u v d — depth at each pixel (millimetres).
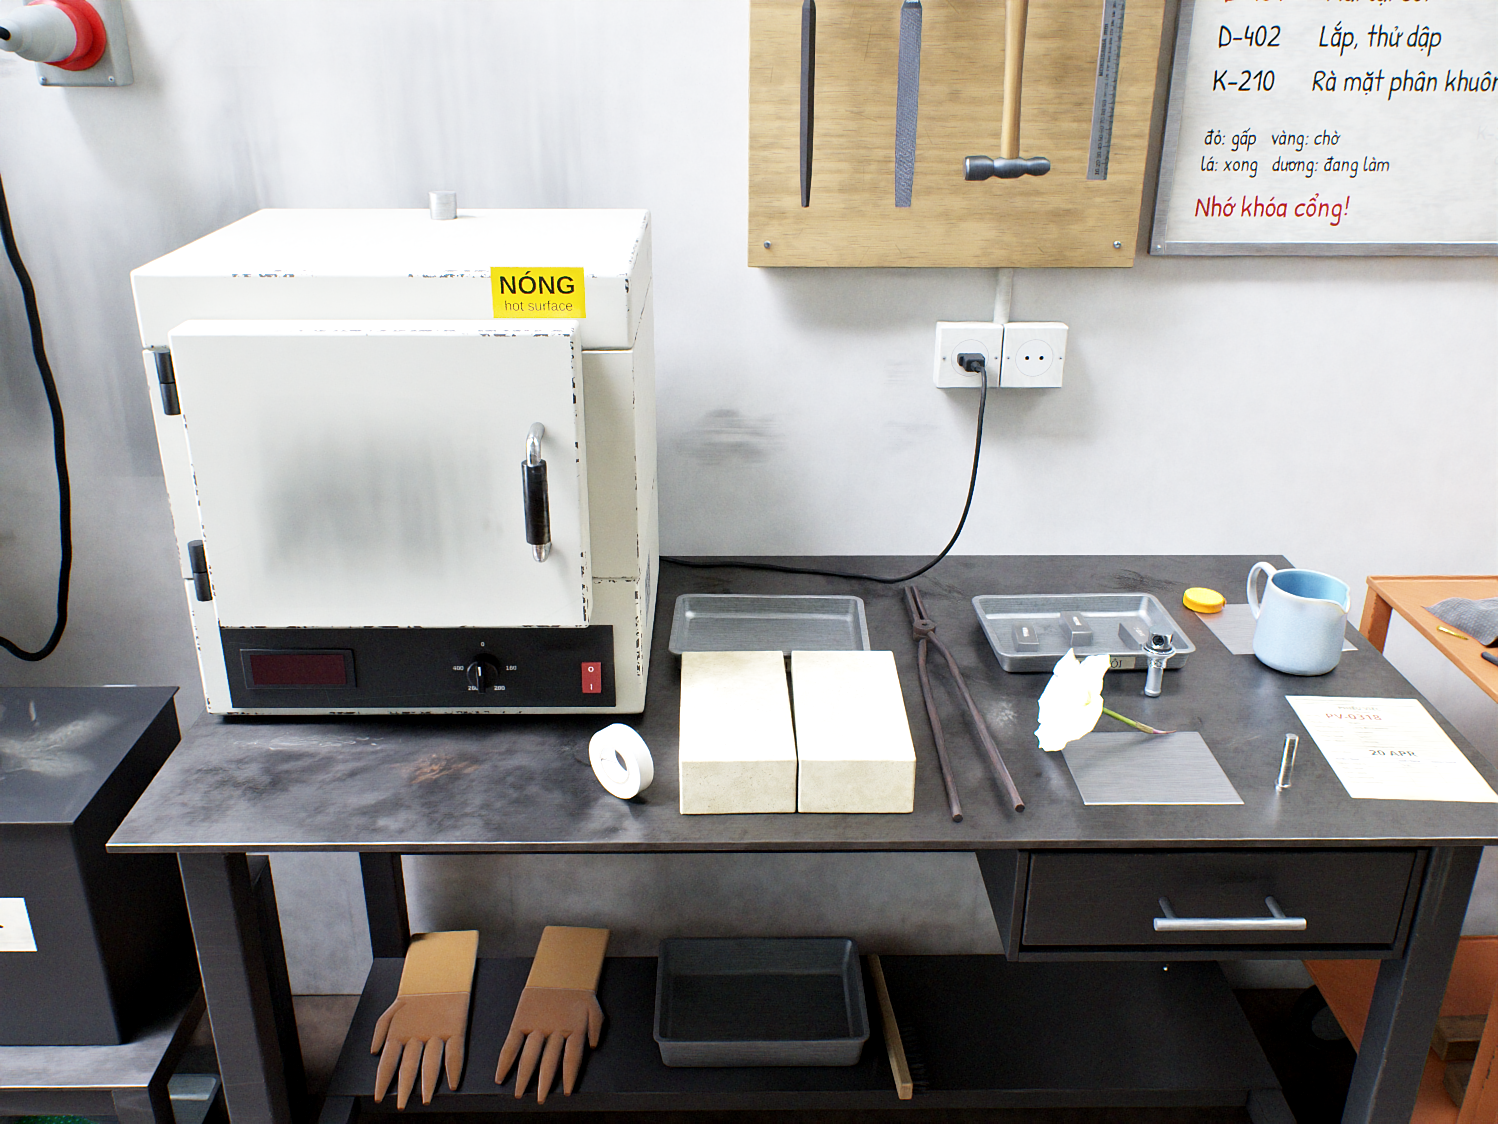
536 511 1250
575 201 1709
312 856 2104
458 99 1658
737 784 1293
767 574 1846
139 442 1829
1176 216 1715
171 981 1592
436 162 1688
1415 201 1712
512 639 1419
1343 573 1933
